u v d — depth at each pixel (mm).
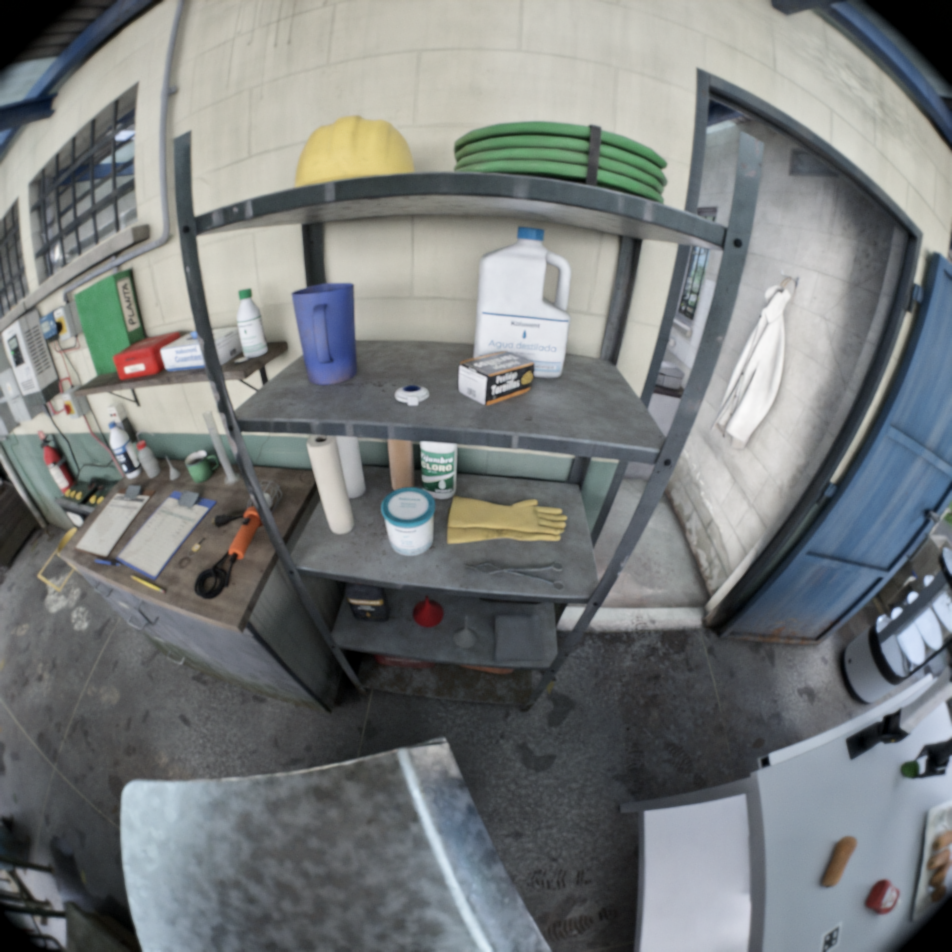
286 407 514
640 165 272
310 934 182
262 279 688
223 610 664
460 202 355
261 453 1047
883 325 560
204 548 790
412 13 257
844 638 1391
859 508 875
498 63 355
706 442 1953
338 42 298
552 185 272
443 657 993
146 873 159
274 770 1006
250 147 458
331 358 518
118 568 687
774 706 1184
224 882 209
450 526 845
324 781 377
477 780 1082
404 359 678
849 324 767
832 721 1011
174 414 959
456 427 479
